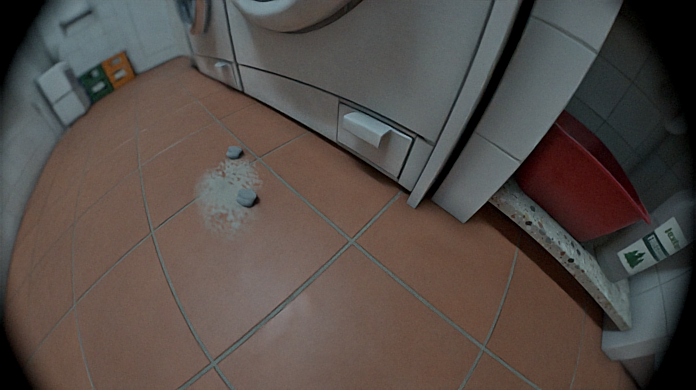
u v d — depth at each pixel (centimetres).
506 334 19.0
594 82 21.2
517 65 12.1
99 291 17.3
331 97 30.5
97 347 12.2
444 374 16.8
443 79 16.8
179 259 23.3
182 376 14.3
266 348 18.3
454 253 26.7
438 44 14.6
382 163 31.6
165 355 15.3
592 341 14.5
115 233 23.9
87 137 46.5
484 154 20.9
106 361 11.6
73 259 18.5
